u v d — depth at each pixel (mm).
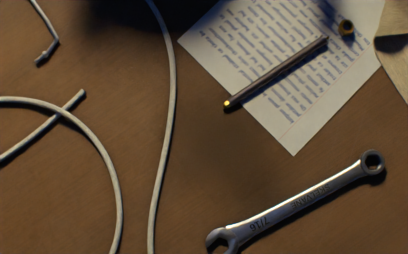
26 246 490
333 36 514
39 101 500
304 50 506
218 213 494
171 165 500
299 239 492
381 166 492
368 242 491
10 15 517
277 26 515
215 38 513
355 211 495
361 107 507
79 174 498
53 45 509
